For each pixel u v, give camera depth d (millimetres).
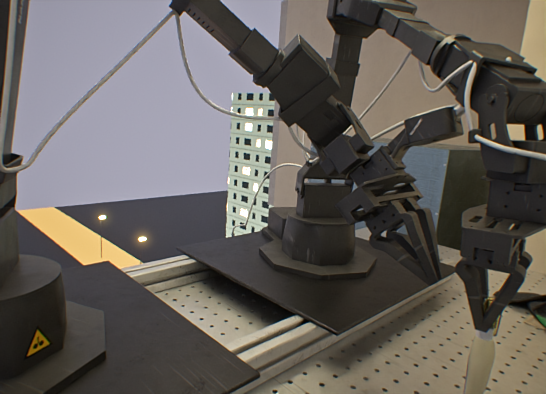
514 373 499
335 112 446
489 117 337
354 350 526
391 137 2623
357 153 424
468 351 543
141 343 429
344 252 683
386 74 2601
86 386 357
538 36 1092
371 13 508
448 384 469
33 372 357
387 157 418
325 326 493
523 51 1121
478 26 2182
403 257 407
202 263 684
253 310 617
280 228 810
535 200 332
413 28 443
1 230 360
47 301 372
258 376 391
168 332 454
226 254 724
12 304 342
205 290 676
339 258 683
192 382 372
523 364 521
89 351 394
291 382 457
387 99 2615
